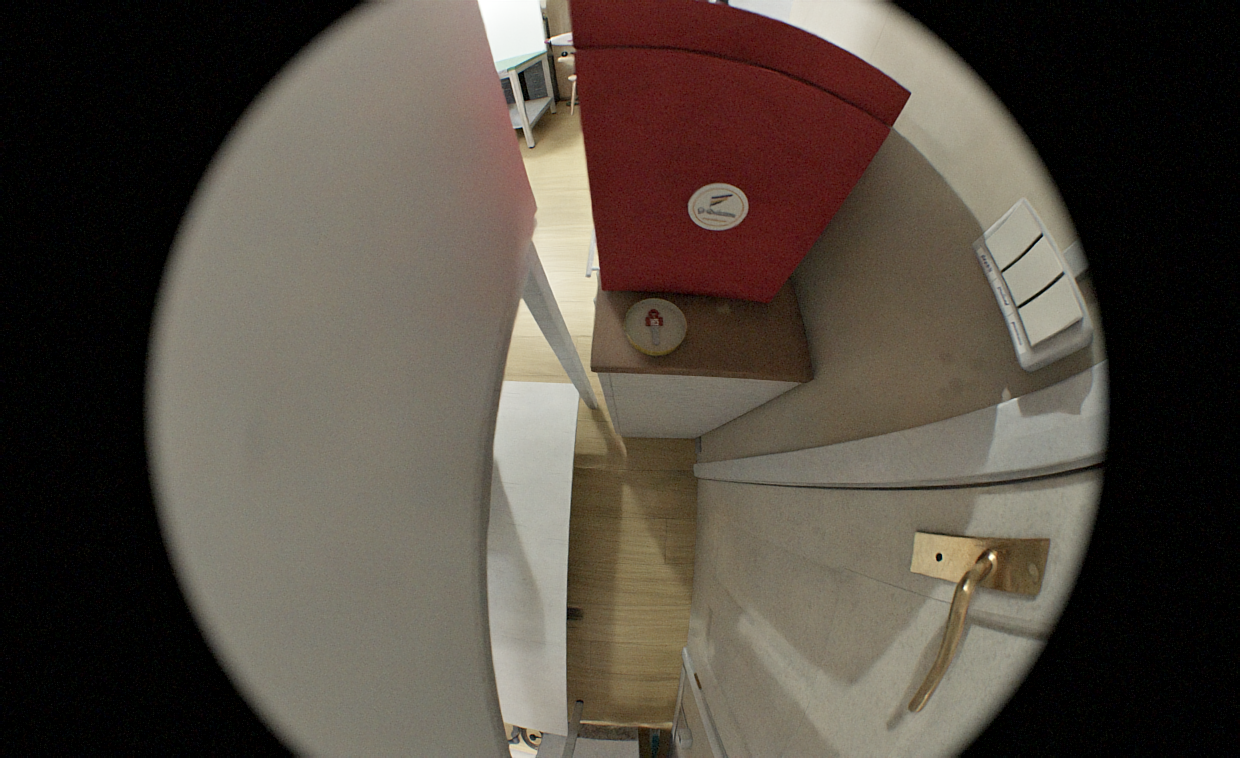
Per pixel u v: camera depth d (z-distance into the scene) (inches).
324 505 2.51
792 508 15.63
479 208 6.17
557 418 35.14
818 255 12.49
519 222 8.97
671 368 13.71
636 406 22.67
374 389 3.81
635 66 3.60
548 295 15.77
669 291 14.31
